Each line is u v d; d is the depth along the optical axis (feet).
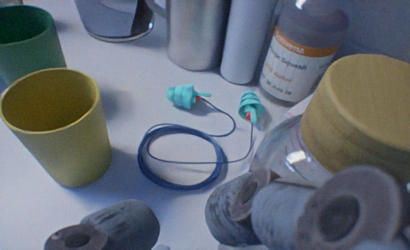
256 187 0.229
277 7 1.397
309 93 1.143
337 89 0.305
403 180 0.306
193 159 1.009
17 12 0.988
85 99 0.871
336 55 1.329
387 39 1.201
